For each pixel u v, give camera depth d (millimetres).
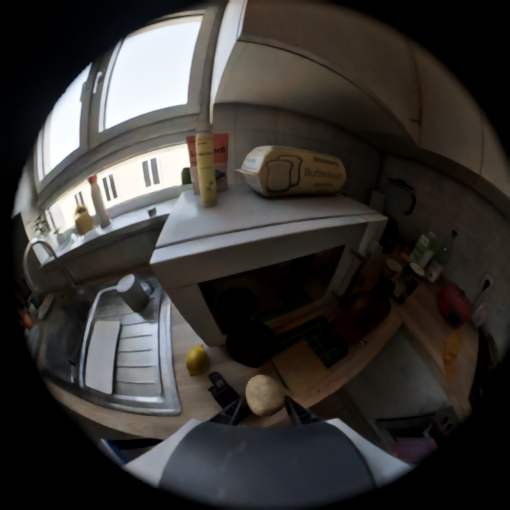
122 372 160
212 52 176
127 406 93
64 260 220
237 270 172
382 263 551
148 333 274
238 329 246
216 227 177
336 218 226
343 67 87
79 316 248
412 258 430
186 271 143
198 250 140
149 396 145
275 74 146
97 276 370
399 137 292
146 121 284
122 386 130
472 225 220
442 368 127
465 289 278
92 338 176
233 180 471
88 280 341
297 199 293
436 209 432
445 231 403
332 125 453
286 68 122
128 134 281
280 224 198
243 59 93
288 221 202
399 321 314
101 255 351
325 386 212
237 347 250
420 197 513
